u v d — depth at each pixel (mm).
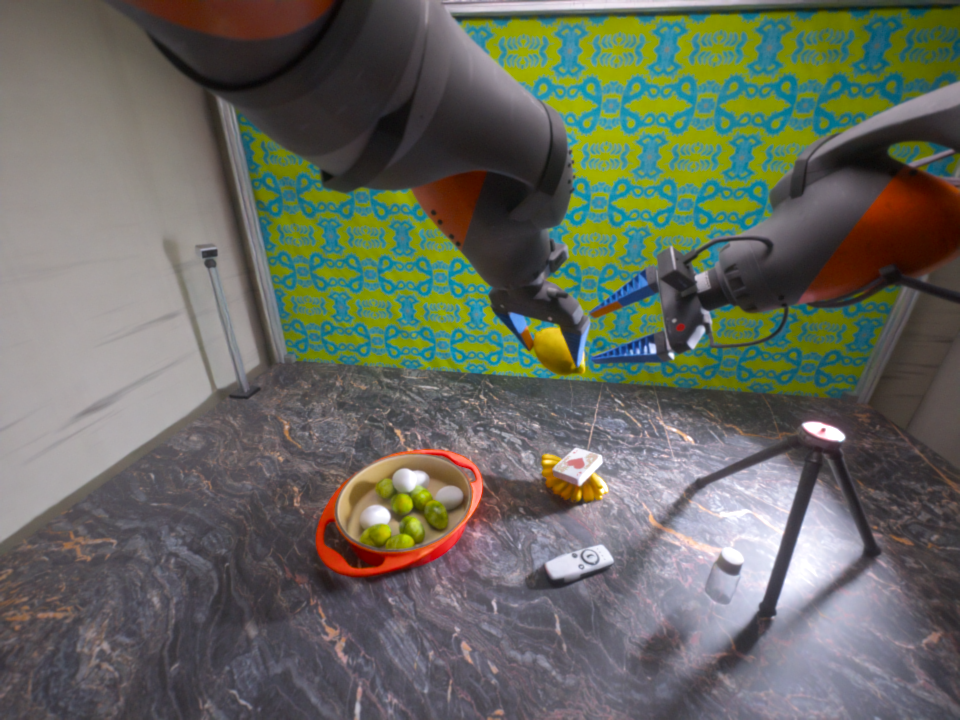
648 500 834
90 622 593
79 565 678
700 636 588
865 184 386
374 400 1186
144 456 939
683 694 522
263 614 608
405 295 1276
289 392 1222
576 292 1205
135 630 584
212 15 141
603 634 588
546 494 846
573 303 538
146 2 132
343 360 1404
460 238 433
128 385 957
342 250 1241
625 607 626
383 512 742
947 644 583
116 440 935
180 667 541
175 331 1079
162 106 1007
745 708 509
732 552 617
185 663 546
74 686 520
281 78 178
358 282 1278
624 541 739
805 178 420
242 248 1317
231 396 1182
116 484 854
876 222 380
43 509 797
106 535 735
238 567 679
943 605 637
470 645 572
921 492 868
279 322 1364
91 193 854
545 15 945
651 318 1210
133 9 136
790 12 890
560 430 1060
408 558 635
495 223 399
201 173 1137
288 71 176
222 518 775
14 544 753
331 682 528
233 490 843
